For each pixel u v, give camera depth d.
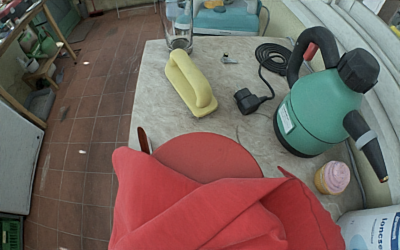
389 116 0.197
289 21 0.477
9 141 0.774
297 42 0.270
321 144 0.217
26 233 0.728
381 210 0.133
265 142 0.294
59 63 1.737
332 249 0.123
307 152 0.252
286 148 0.280
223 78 0.372
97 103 1.406
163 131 0.304
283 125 0.266
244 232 0.131
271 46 0.431
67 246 0.763
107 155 1.160
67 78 1.586
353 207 0.216
